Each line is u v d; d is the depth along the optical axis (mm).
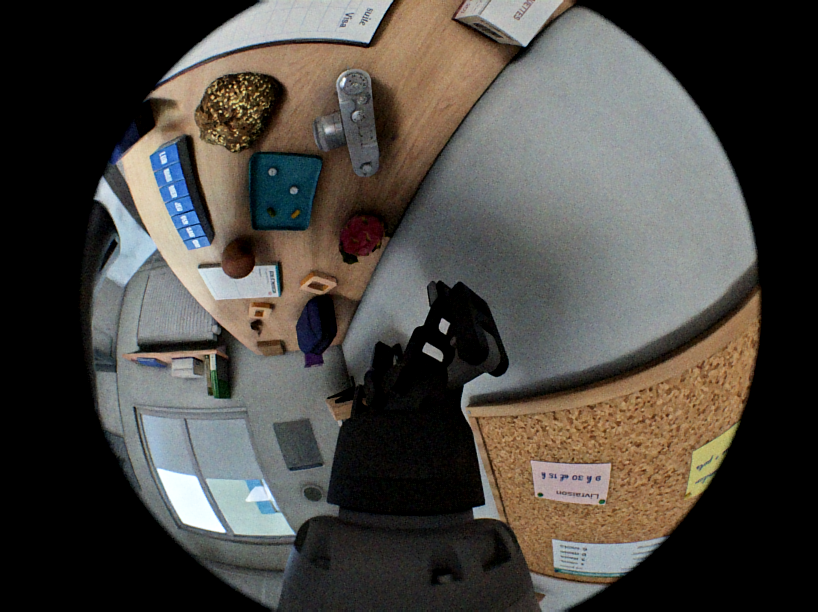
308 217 292
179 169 73
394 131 209
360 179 272
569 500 100
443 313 128
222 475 448
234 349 851
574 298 144
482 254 233
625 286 101
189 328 648
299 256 383
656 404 60
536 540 107
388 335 509
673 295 61
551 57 61
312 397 989
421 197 330
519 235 186
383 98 156
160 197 80
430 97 166
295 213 271
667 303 66
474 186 227
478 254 239
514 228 190
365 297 652
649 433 57
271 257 346
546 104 109
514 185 178
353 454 61
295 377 992
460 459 62
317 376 1061
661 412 53
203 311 741
